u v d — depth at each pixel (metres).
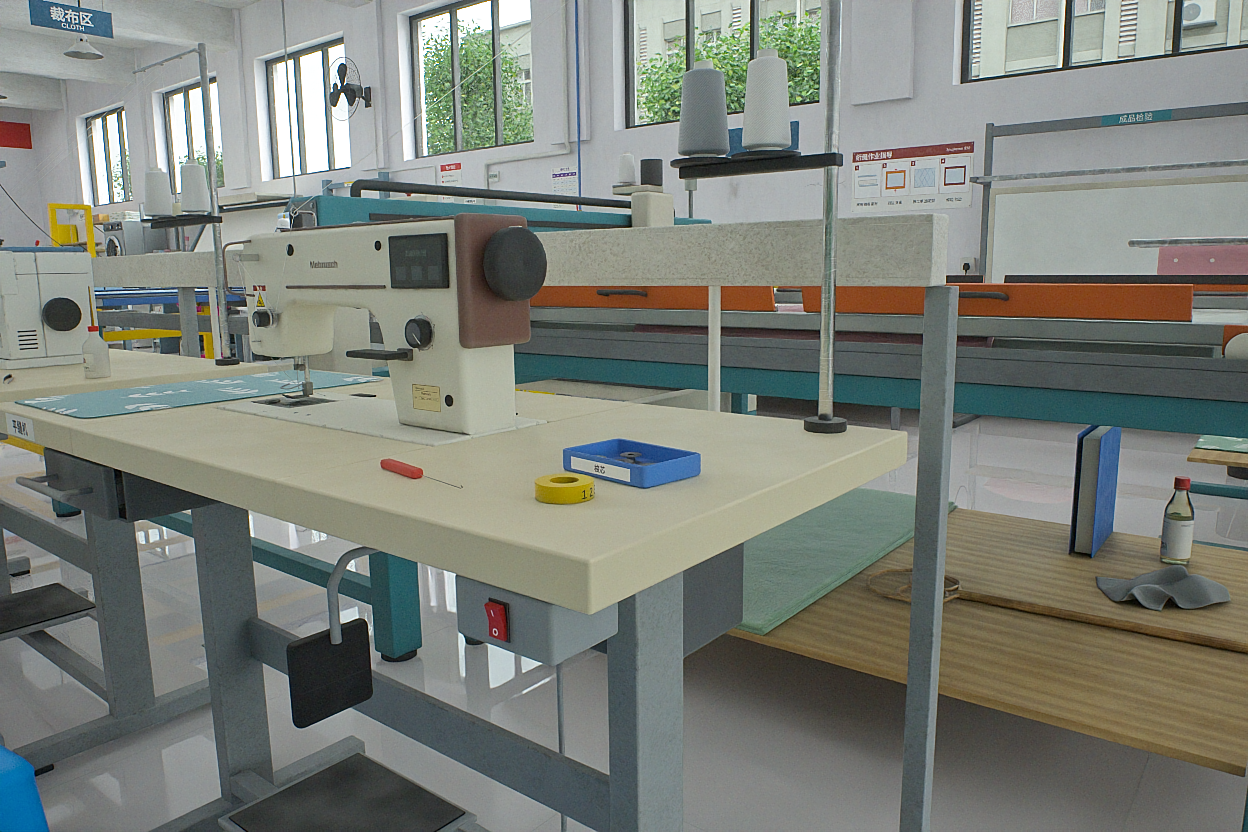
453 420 0.991
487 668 2.116
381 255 1.031
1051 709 1.460
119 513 1.125
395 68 8.633
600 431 1.009
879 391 1.479
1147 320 1.255
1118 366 1.244
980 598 1.925
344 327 2.153
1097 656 1.654
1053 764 1.665
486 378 0.998
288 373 1.611
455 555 0.645
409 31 8.642
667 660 0.898
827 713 1.877
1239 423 1.166
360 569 2.837
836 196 0.949
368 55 8.771
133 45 11.692
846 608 1.914
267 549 2.503
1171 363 1.202
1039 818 1.501
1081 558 2.210
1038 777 1.623
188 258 2.018
